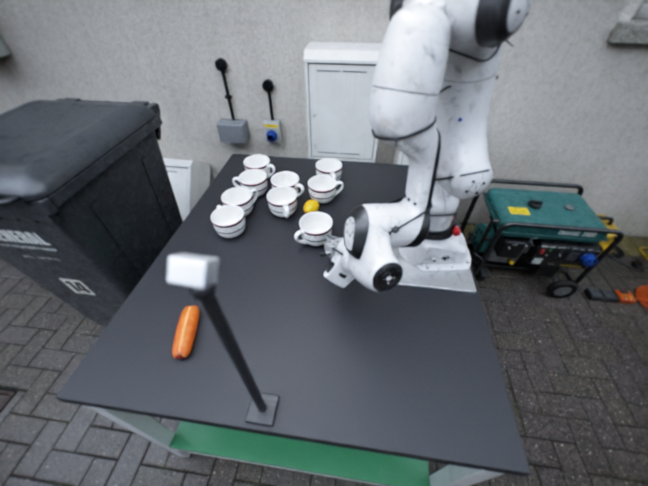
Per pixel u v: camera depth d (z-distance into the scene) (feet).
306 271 3.011
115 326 2.578
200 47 5.360
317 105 5.159
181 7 4.973
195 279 0.952
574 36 4.587
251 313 2.664
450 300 2.754
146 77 5.867
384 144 6.205
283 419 2.060
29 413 4.378
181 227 3.501
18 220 3.027
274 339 2.485
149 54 5.559
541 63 4.872
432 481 3.114
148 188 4.313
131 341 2.478
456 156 2.070
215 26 5.100
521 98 5.283
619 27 4.358
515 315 5.517
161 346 2.445
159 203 4.600
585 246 5.086
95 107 3.913
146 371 2.300
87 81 6.071
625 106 5.163
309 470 3.269
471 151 2.033
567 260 5.320
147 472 3.878
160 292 2.833
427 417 2.065
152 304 2.737
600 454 3.993
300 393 2.180
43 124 3.533
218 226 3.173
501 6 1.288
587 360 4.905
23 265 3.921
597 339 5.170
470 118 1.960
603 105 5.196
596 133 5.534
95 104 3.966
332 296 2.792
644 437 4.129
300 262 3.099
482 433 1.995
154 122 4.155
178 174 6.369
